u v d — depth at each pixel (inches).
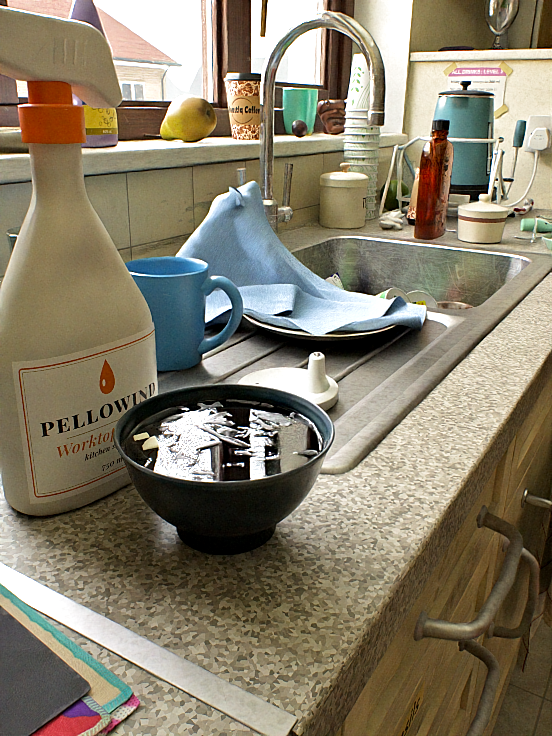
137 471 12.88
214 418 15.42
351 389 23.18
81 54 13.54
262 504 12.80
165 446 14.13
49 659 11.24
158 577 13.52
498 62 64.83
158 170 39.39
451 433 19.79
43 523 15.19
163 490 12.70
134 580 13.42
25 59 12.67
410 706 19.75
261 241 31.32
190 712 10.52
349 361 25.76
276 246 32.30
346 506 16.05
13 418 14.33
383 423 19.99
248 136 49.89
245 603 12.85
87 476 15.50
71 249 14.11
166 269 25.45
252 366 25.08
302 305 30.96
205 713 10.50
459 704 30.66
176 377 23.93
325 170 57.25
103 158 34.93
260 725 10.28
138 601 12.85
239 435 14.64
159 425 15.06
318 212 57.69
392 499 16.38
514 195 67.73
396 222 53.39
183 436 14.58
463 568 22.88
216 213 31.36
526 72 63.84
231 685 10.98
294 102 58.17
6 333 13.83
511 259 44.51
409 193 62.21
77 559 14.01
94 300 14.71
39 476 14.84
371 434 19.30
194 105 43.32
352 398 22.46
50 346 14.05
